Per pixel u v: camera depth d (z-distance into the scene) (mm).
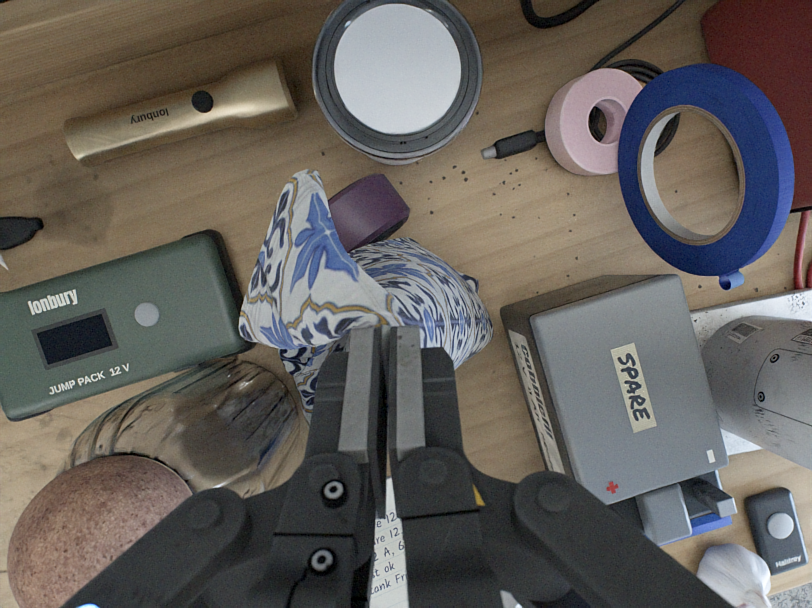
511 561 88
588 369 313
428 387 115
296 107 379
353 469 93
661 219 363
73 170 393
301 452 414
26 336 365
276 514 93
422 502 88
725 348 386
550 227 412
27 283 396
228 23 379
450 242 409
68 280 365
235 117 367
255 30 392
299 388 390
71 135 361
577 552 80
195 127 370
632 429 316
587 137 376
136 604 77
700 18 407
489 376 417
